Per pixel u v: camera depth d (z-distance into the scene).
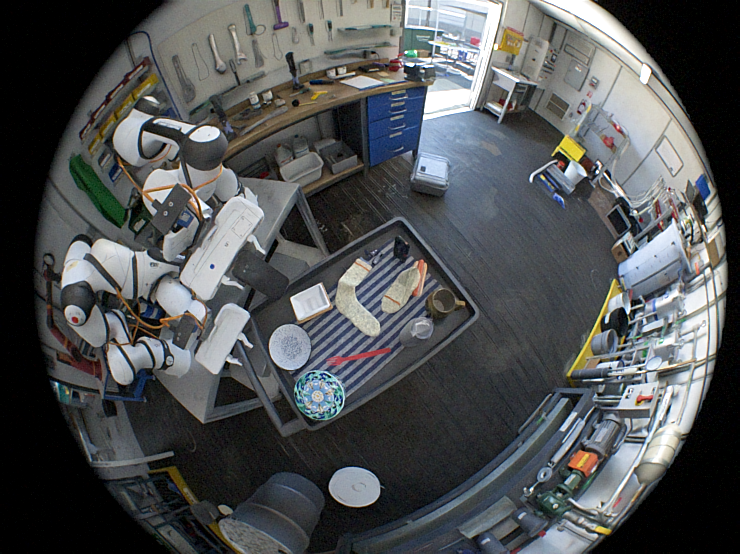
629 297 1.336
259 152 1.610
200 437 1.050
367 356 0.648
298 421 0.544
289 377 0.625
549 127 2.794
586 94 1.612
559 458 0.642
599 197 2.113
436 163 1.831
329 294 0.726
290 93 1.177
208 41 0.450
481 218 1.812
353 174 1.987
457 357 1.389
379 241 0.804
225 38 0.520
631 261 1.387
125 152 0.175
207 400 0.545
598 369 0.952
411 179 1.791
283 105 1.090
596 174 2.326
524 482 0.653
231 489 0.881
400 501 0.972
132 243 1.138
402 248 0.682
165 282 0.365
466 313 0.707
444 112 2.537
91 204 0.481
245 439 1.115
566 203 1.971
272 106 1.101
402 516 0.905
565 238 1.773
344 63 1.277
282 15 0.592
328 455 1.124
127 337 0.320
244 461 1.033
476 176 2.018
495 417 1.210
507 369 1.341
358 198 1.871
